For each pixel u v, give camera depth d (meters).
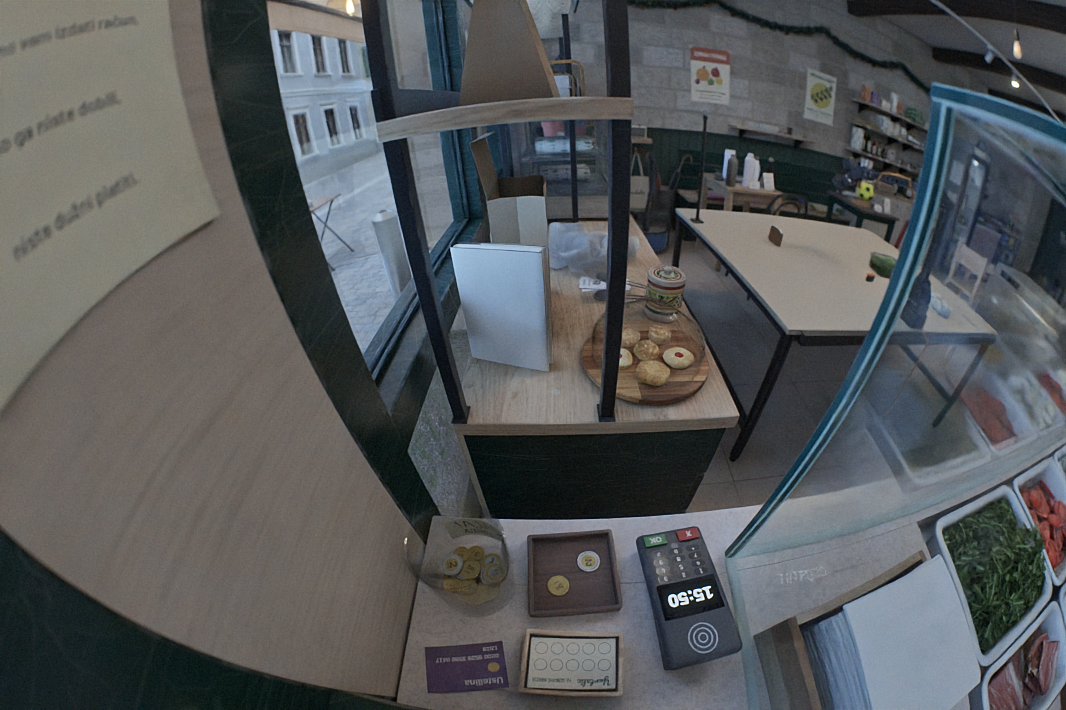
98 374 0.081
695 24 2.299
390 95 0.276
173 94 0.090
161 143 0.094
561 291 0.846
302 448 0.224
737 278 1.360
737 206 3.119
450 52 0.615
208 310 0.145
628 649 0.308
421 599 0.367
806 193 3.198
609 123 0.294
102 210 0.074
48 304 0.055
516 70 0.299
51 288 0.056
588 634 0.310
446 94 0.470
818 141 2.820
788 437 1.519
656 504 0.702
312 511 0.226
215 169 0.135
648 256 0.976
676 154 3.228
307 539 0.214
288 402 0.213
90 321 0.077
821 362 1.897
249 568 0.155
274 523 0.185
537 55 0.286
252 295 0.179
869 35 1.773
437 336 0.460
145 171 0.091
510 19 0.262
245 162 0.156
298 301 0.224
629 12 2.321
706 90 2.737
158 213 0.104
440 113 0.288
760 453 1.478
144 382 0.106
